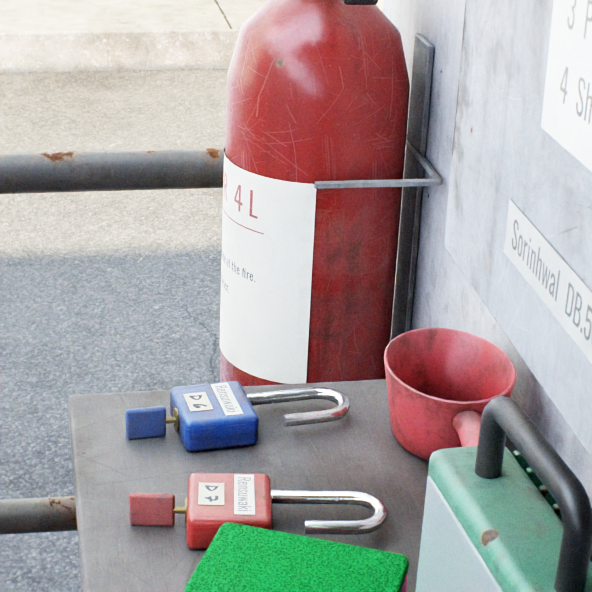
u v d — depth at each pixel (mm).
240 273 1082
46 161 1258
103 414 878
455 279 1024
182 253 3119
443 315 1058
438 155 1055
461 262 531
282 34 1002
